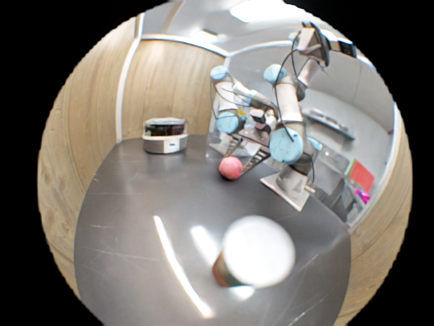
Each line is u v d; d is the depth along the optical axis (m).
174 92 0.535
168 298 0.072
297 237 0.204
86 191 0.133
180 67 0.424
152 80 0.386
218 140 0.788
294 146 0.200
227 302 0.086
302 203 0.313
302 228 0.230
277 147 0.241
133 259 0.099
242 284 0.066
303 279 0.113
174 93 0.540
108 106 0.224
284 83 0.189
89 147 0.148
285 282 0.114
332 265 0.122
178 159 0.399
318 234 0.214
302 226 0.236
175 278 0.103
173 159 0.391
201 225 0.195
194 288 0.098
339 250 0.156
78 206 0.084
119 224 0.133
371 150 0.524
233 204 0.264
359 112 0.507
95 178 0.183
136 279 0.075
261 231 0.098
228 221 0.218
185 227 0.183
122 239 0.115
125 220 0.146
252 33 0.340
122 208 0.162
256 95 0.315
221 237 0.183
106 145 0.292
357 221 0.184
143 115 0.505
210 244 0.167
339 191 1.190
